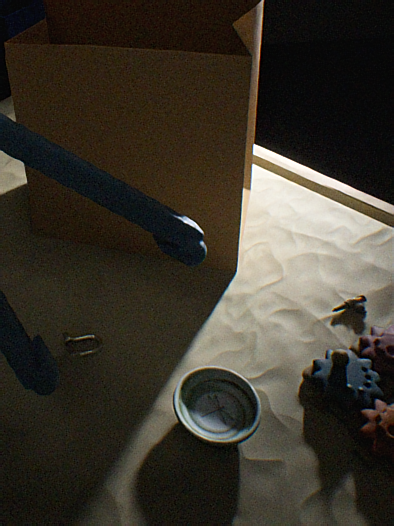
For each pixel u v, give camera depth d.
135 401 0.787
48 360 0.691
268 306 0.879
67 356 0.849
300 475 0.697
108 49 0.794
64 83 0.844
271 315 0.867
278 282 0.910
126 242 0.977
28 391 0.813
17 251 1.013
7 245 1.026
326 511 0.666
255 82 0.933
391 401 0.742
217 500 0.685
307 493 0.682
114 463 0.728
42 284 0.953
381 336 0.794
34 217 1.018
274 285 0.906
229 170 0.842
